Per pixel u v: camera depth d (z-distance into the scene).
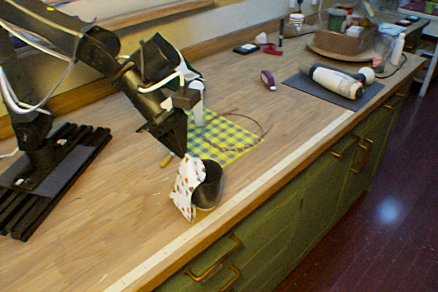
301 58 1.403
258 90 1.171
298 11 1.772
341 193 1.472
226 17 1.434
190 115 1.042
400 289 1.459
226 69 1.320
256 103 1.097
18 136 0.690
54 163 0.777
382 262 1.580
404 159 2.213
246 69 1.317
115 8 1.036
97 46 0.545
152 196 0.764
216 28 1.423
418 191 1.963
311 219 1.325
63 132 0.914
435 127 2.521
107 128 0.924
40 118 0.708
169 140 0.662
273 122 1.003
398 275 1.518
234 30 1.508
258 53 1.453
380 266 1.562
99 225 0.696
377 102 1.123
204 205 0.696
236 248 0.796
